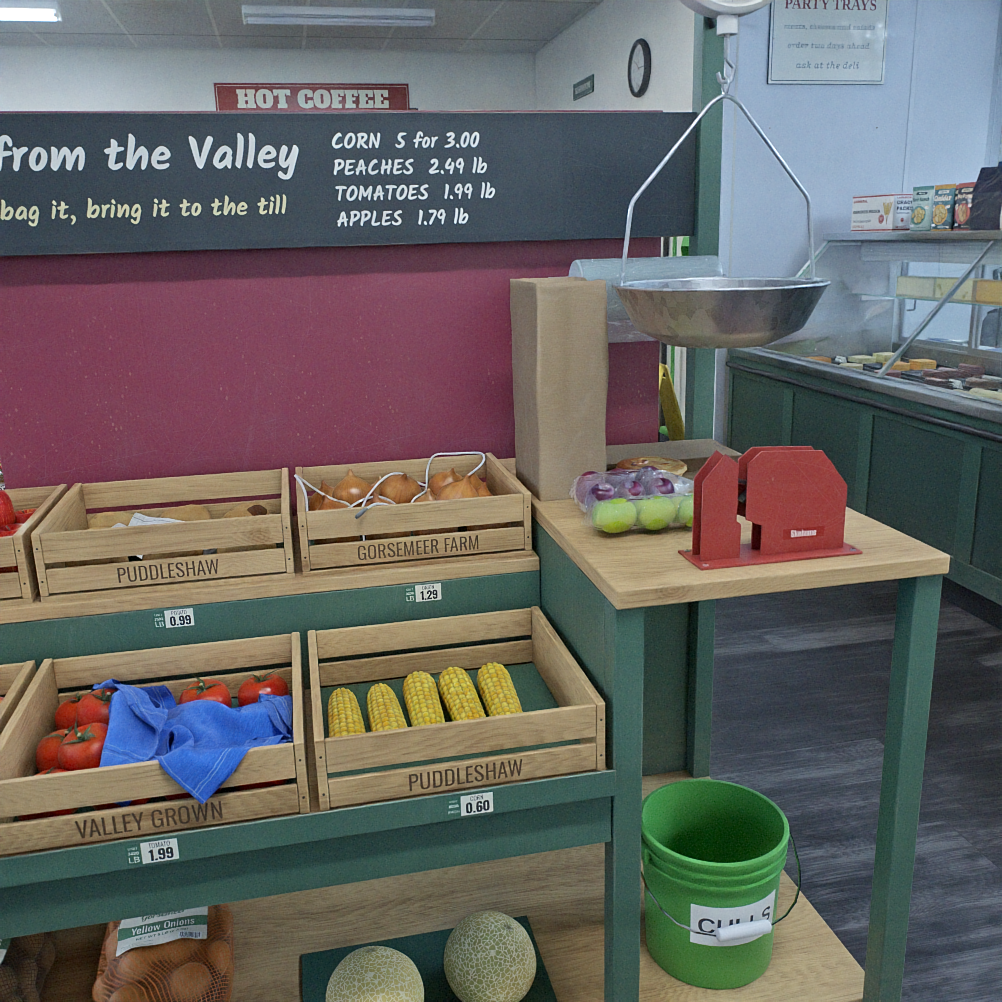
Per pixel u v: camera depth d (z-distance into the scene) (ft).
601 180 5.746
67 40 22.579
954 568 10.625
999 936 5.846
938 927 5.934
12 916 3.673
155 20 20.815
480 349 6.035
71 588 4.624
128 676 4.660
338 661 4.896
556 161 5.659
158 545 4.662
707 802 5.475
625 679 3.976
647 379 6.324
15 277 5.367
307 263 5.683
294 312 5.737
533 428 5.146
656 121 5.728
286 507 4.854
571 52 22.542
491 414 6.156
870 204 14.711
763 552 4.154
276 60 24.316
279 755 3.740
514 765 3.975
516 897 5.717
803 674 9.342
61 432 5.624
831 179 15.776
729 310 4.154
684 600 3.905
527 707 4.622
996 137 17.193
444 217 5.602
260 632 4.833
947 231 12.585
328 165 5.395
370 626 4.868
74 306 5.470
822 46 15.151
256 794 3.760
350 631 4.847
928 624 4.236
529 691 4.784
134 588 4.691
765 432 14.739
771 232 15.783
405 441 6.079
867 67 15.392
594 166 5.716
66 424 5.619
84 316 5.494
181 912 5.148
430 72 25.168
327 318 5.787
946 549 10.776
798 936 5.339
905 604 4.258
